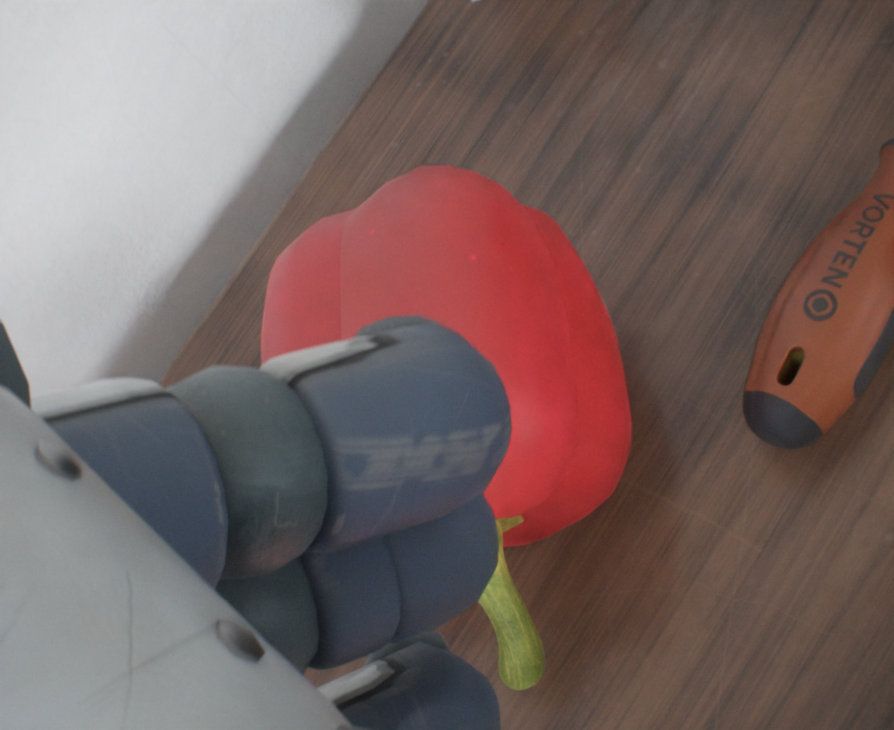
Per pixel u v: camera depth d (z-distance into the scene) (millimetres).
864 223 315
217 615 56
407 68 405
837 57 362
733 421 333
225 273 437
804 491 321
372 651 116
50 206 369
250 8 397
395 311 287
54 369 395
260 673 54
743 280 346
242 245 438
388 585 112
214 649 53
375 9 439
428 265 289
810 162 353
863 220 316
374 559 112
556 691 321
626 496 334
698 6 382
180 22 378
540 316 290
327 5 421
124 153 383
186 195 409
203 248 424
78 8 348
